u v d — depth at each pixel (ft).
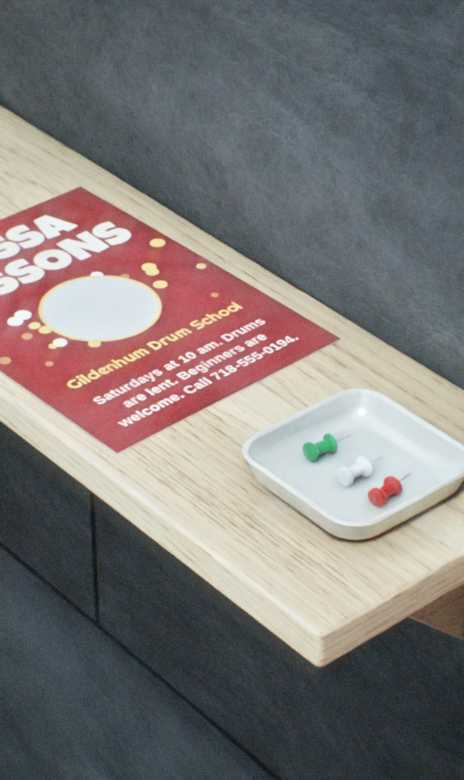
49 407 3.138
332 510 2.917
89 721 4.710
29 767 5.074
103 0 3.561
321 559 2.849
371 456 3.021
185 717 4.339
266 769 4.159
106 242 3.526
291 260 3.423
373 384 3.193
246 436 3.081
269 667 3.988
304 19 3.160
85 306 3.361
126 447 3.052
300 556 2.854
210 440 3.072
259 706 4.077
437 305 3.172
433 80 2.986
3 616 4.857
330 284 3.364
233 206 3.493
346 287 3.334
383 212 3.188
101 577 4.392
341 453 3.026
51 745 4.923
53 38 3.730
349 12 3.073
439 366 3.226
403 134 3.082
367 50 3.074
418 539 2.886
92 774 4.805
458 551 2.867
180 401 3.148
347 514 2.909
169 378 3.197
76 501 4.350
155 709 4.432
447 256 3.110
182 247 3.514
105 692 4.589
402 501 2.935
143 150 3.641
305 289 3.423
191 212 3.598
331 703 3.861
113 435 3.076
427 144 3.049
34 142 3.822
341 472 2.952
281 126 3.306
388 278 3.241
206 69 3.404
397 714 3.701
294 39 3.197
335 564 2.841
